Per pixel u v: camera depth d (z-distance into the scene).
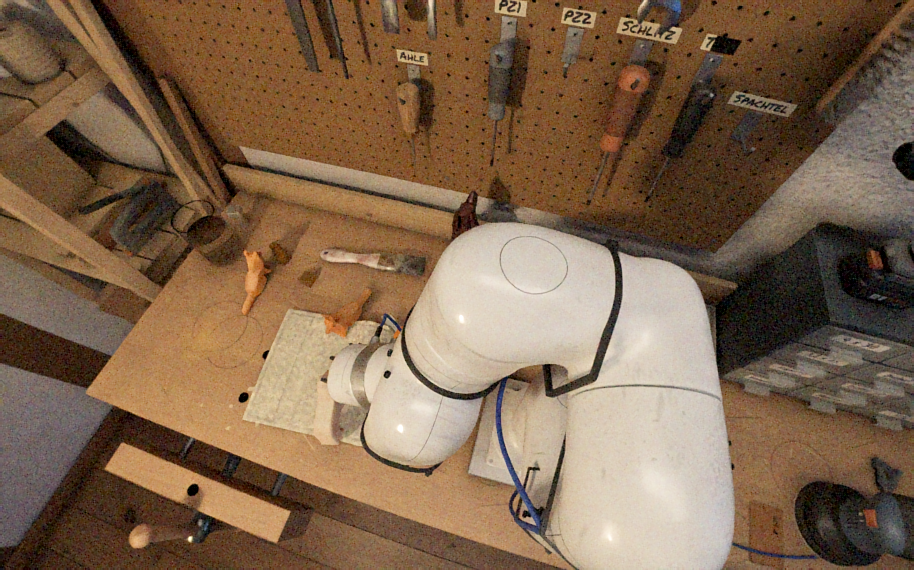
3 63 0.525
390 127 0.602
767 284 0.588
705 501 0.146
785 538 0.545
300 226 0.833
